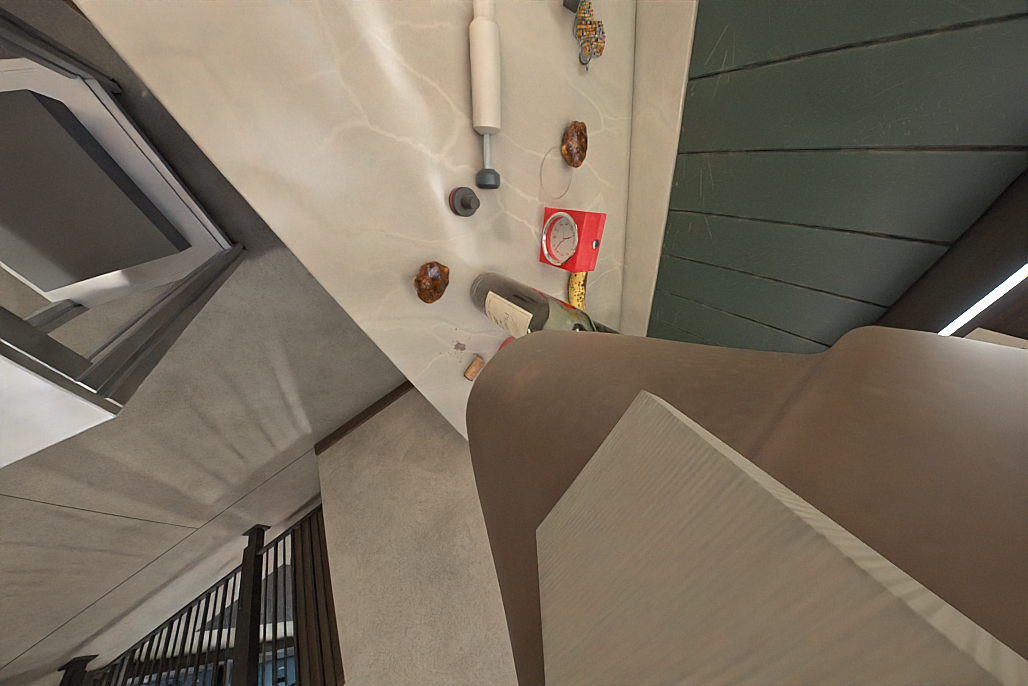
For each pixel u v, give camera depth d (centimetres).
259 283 85.1
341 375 119.5
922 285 26.2
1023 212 16.3
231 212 72.8
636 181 47.9
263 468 116.5
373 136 23.7
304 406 115.3
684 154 39.8
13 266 42.3
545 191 38.9
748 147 33.3
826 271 34.5
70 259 46.5
